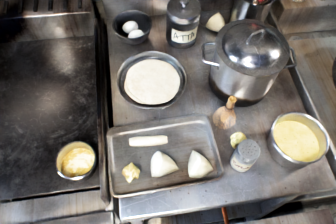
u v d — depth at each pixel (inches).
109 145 32.42
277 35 32.40
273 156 32.38
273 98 36.77
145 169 31.69
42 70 37.55
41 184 30.55
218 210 49.09
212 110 35.61
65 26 38.80
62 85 36.56
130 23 39.75
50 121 34.10
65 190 30.35
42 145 32.63
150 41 40.58
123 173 30.16
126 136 33.48
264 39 31.09
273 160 32.77
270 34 31.73
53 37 40.13
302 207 61.52
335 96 37.26
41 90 36.09
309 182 31.70
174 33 37.76
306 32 45.50
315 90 37.60
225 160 32.57
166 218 48.17
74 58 38.67
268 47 30.68
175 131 34.01
